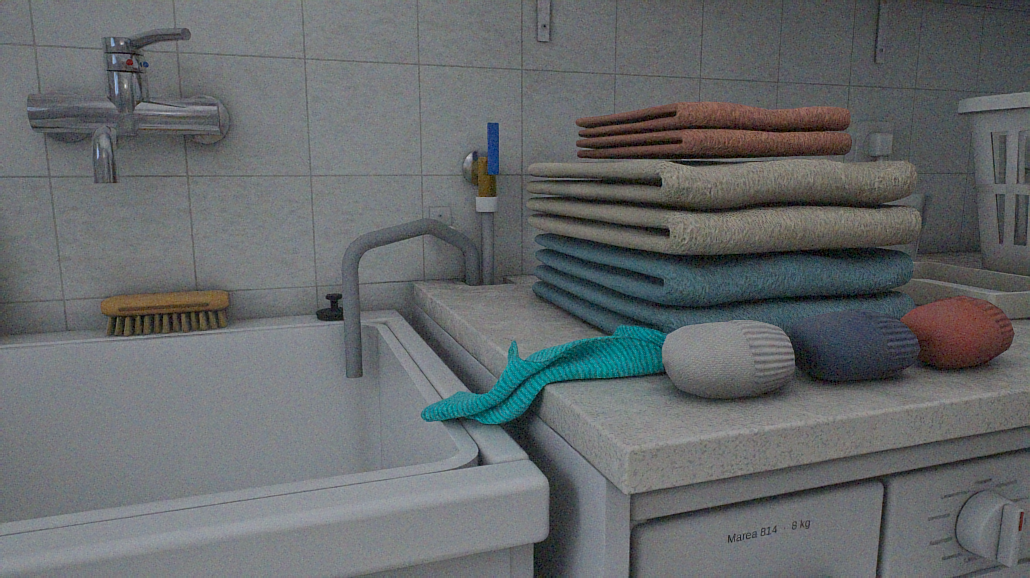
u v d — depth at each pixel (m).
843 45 1.184
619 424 0.435
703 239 0.568
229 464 0.877
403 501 0.420
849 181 0.621
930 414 0.476
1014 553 0.537
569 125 1.042
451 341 0.790
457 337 0.762
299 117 0.915
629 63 1.059
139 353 0.822
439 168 0.988
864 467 0.516
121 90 0.778
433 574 0.455
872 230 0.623
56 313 0.858
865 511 0.521
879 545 0.541
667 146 0.631
